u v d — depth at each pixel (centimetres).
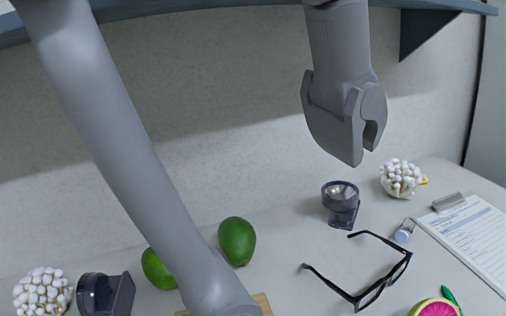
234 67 50.9
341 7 24.0
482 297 37.8
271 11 49.3
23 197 43.2
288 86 56.7
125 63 43.1
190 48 46.5
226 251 48.6
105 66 16.5
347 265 48.7
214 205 60.5
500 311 34.7
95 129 17.1
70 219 48.7
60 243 49.4
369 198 66.4
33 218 45.3
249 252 48.4
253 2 40.9
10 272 46.4
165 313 41.5
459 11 46.5
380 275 45.7
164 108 48.8
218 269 27.9
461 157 95.0
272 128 59.0
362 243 53.3
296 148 63.3
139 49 43.2
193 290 26.3
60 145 43.3
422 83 71.9
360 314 39.4
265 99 55.9
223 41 48.3
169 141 51.4
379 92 31.4
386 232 55.3
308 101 35.2
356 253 51.1
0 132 37.8
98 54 16.0
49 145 42.5
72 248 50.8
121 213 52.7
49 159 43.3
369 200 65.7
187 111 50.7
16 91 36.9
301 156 64.7
